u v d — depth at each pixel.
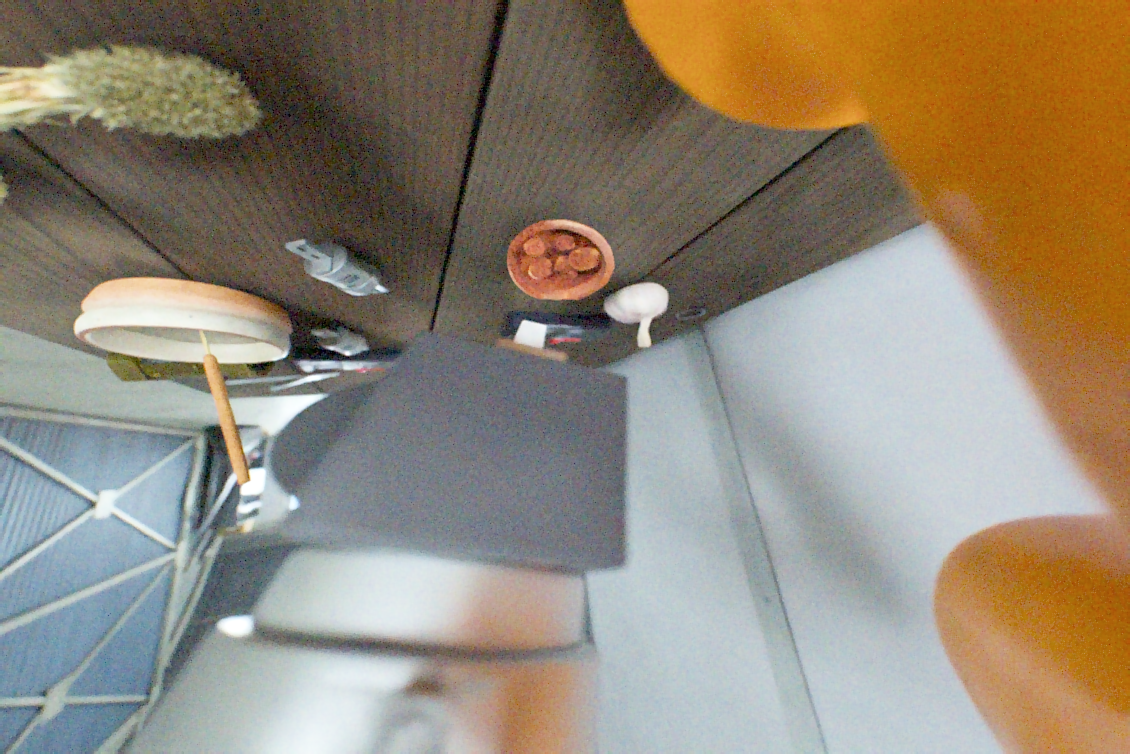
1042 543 0.077
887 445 0.333
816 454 0.390
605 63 0.128
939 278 0.301
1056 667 0.056
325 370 0.508
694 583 0.552
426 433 0.072
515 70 0.128
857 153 0.184
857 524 0.354
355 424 0.069
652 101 0.145
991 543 0.087
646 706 0.660
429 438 0.071
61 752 3.056
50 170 0.150
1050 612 0.062
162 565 4.348
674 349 0.593
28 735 2.782
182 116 0.114
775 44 0.070
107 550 3.542
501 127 0.150
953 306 0.293
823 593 0.383
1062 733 0.051
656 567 0.634
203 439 5.100
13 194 0.160
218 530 5.533
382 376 0.578
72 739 3.172
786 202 0.220
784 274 0.327
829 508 0.378
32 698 2.781
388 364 0.444
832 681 0.375
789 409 0.417
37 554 2.863
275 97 0.129
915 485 0.314
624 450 0.084
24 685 2.761
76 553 3.191
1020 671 0.061
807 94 0.082
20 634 2.739
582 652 0.069
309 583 0.064
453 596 0.062
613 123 0.153
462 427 0.075
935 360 0.303
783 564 0.423
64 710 3.088
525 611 0.066
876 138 0.175
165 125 0.117
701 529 0.539
